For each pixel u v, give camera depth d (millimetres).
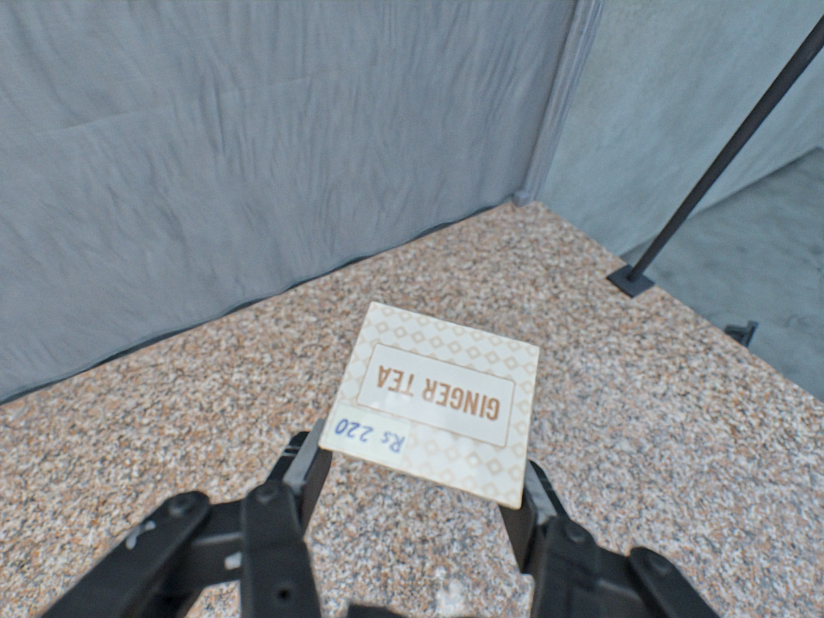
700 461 423
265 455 430
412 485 408
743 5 814
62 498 401
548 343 533
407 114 495
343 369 506
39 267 393
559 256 656
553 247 673
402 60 438
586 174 971
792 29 1023
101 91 319
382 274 629
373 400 112
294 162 459
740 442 437
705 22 783
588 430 448
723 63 948
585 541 86
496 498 101
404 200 606
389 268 638
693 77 916
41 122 309
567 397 477
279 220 512
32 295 409
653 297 590
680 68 856
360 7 376
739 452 429
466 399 113
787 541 371
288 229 529
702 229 1803
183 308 525
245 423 456
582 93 729
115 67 313
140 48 310
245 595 62
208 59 344
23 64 280
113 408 470
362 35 395
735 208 1917
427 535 377
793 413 460
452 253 663
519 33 508
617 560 87
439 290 603
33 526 384
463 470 104
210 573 80
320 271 621
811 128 1942
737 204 1941
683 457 426
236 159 419
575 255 658
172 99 345
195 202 431
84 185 358
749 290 1533
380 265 644
